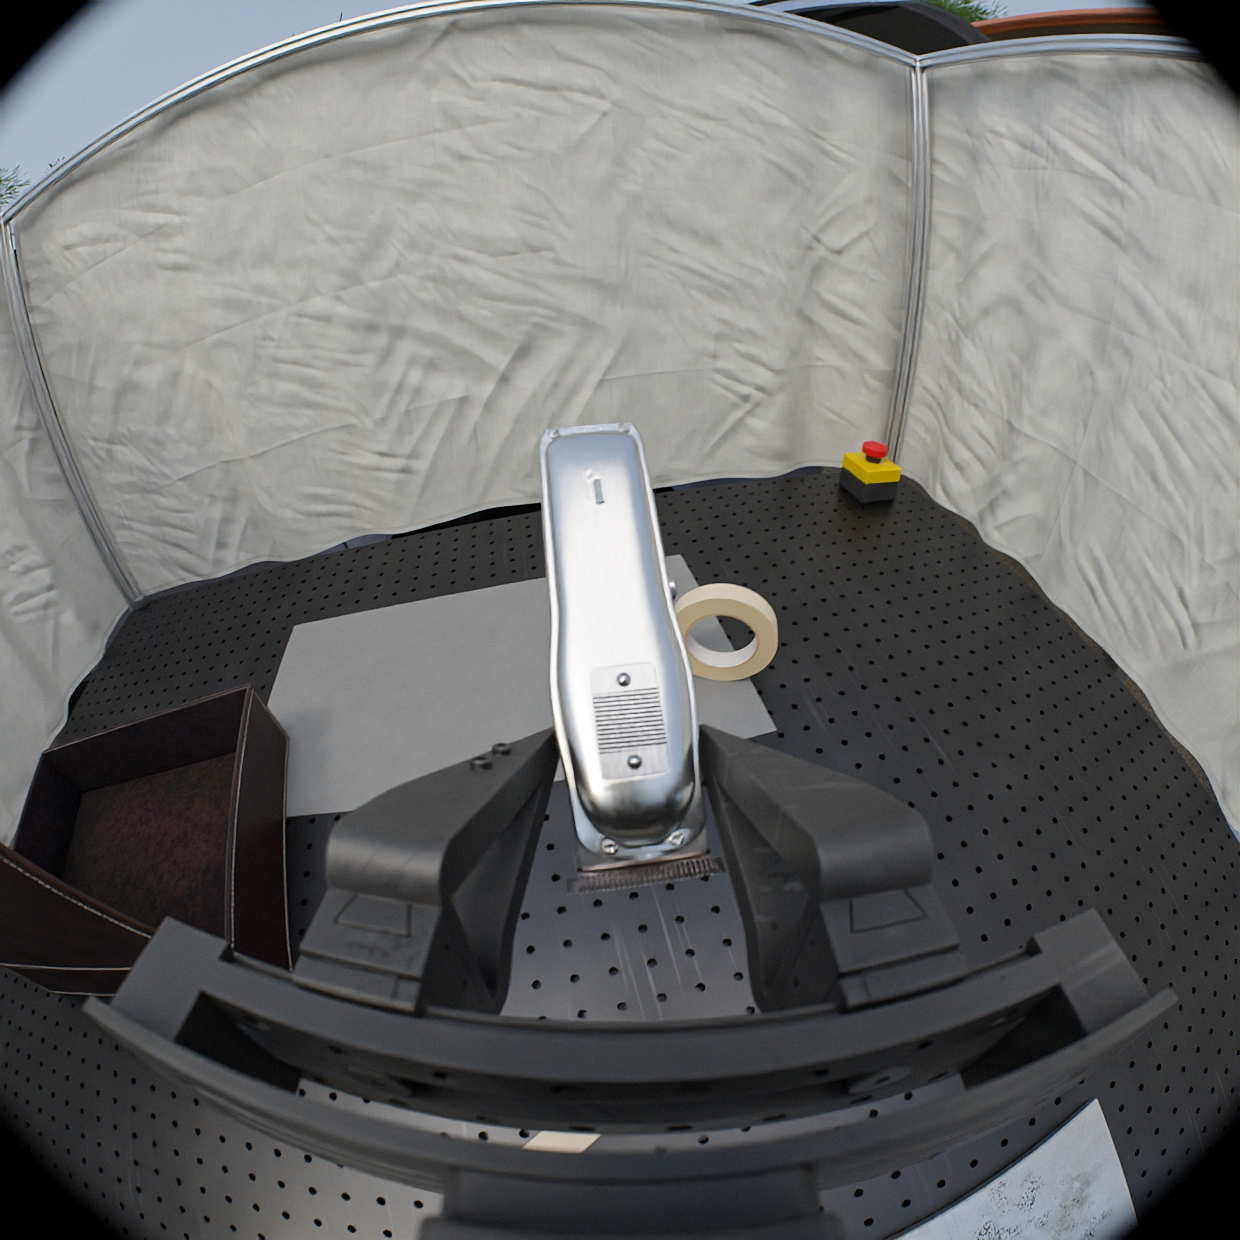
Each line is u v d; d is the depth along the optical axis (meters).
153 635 0.571
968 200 0.454
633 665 0.126
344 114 0.352
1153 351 0.289
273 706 0.467
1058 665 0.443
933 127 0.428
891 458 0.780
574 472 0.146
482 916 0.092
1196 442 0.274
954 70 0.333
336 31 0.252
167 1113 0.143
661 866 0.120
